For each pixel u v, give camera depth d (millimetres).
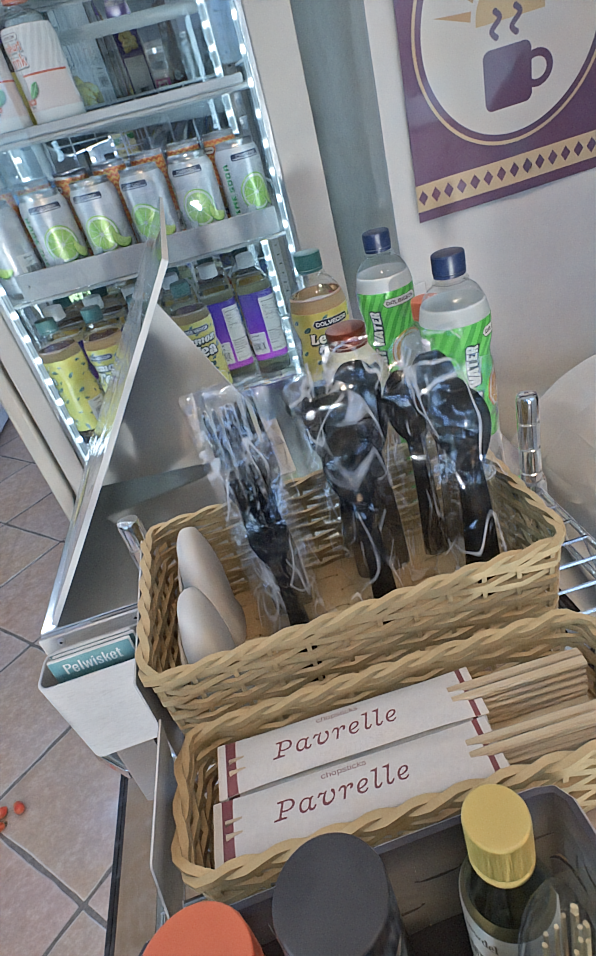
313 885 209
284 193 877
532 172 931
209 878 287
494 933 225
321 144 1248
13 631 2314
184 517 482
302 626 357
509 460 631
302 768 332
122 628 581
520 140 907
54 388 959
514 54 855
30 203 871
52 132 830
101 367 996
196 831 323
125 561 637
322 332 694
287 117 826
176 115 1315
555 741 319
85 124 833
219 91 836
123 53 1791
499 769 296
